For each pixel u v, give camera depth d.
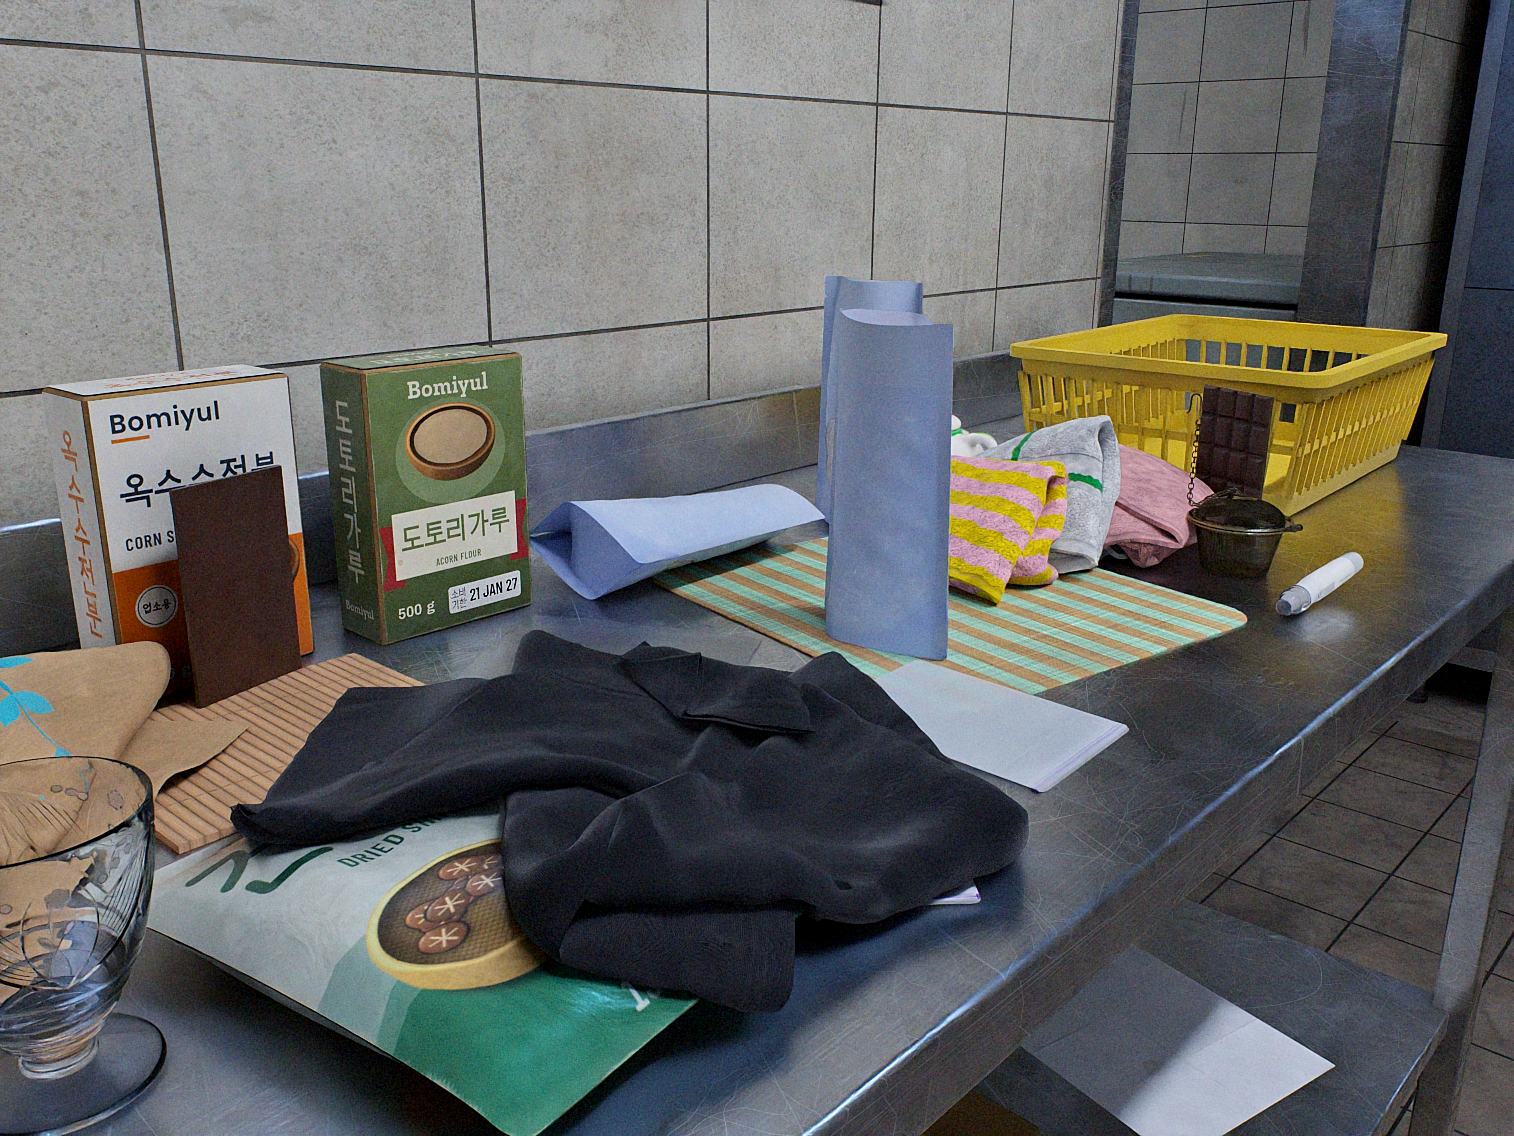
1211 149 3.827
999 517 0.905
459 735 0.613
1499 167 2.580
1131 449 1.059
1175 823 0.590
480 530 0.835
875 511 0.776
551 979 0.411
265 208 0.878
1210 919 1.648
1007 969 0.481
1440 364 2.725
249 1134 0.395
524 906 0.419
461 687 0.679
